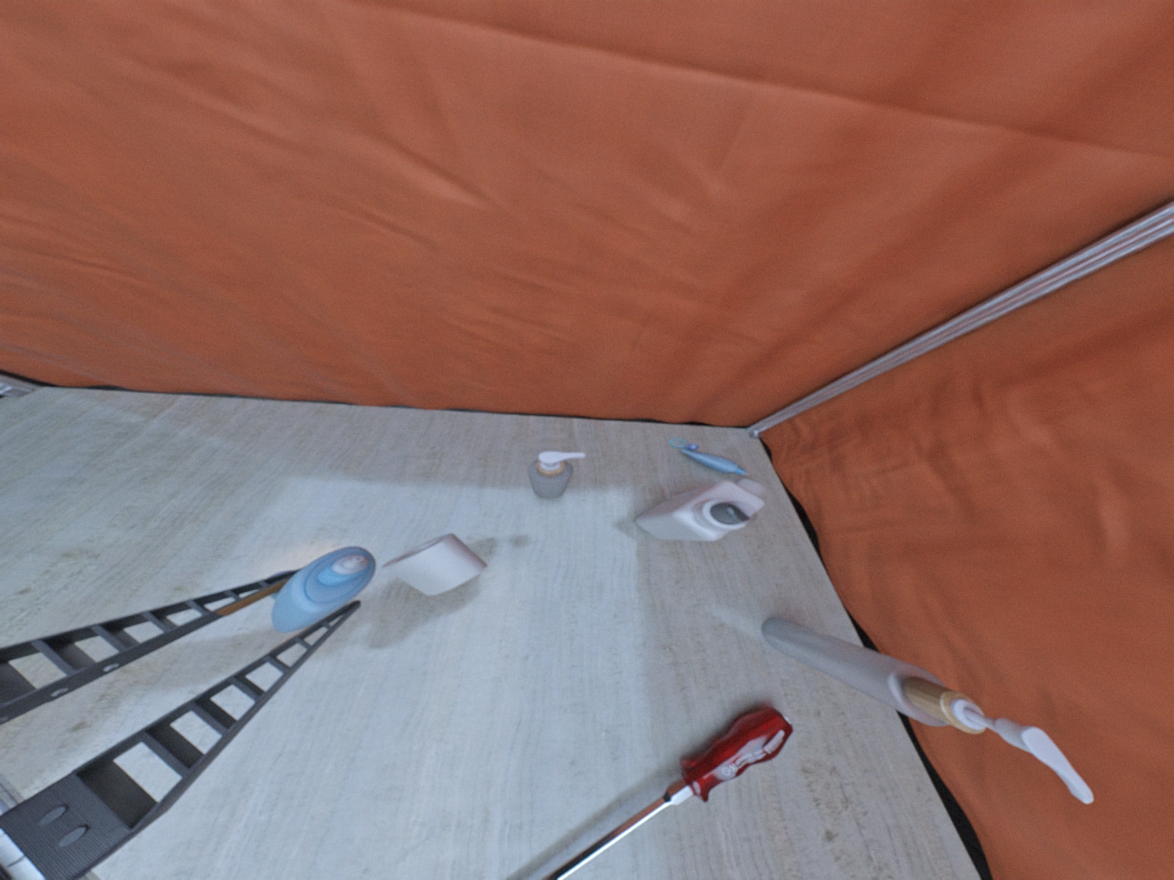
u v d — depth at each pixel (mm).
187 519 342
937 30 125
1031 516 238
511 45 130
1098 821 191
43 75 143
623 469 466
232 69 141
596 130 159
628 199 193
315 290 261
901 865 230
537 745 251
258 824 210
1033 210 191
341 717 250
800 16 122
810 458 436
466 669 280
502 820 223
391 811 220
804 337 321
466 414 509
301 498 375
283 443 427
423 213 198
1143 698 181
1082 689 203
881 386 355
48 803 86
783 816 240
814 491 433
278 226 207
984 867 425
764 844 229
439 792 228
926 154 166
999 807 231
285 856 202
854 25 123
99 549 312
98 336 342
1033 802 215
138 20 126
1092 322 219
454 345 343
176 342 337
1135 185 174
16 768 214
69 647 121
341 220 209
